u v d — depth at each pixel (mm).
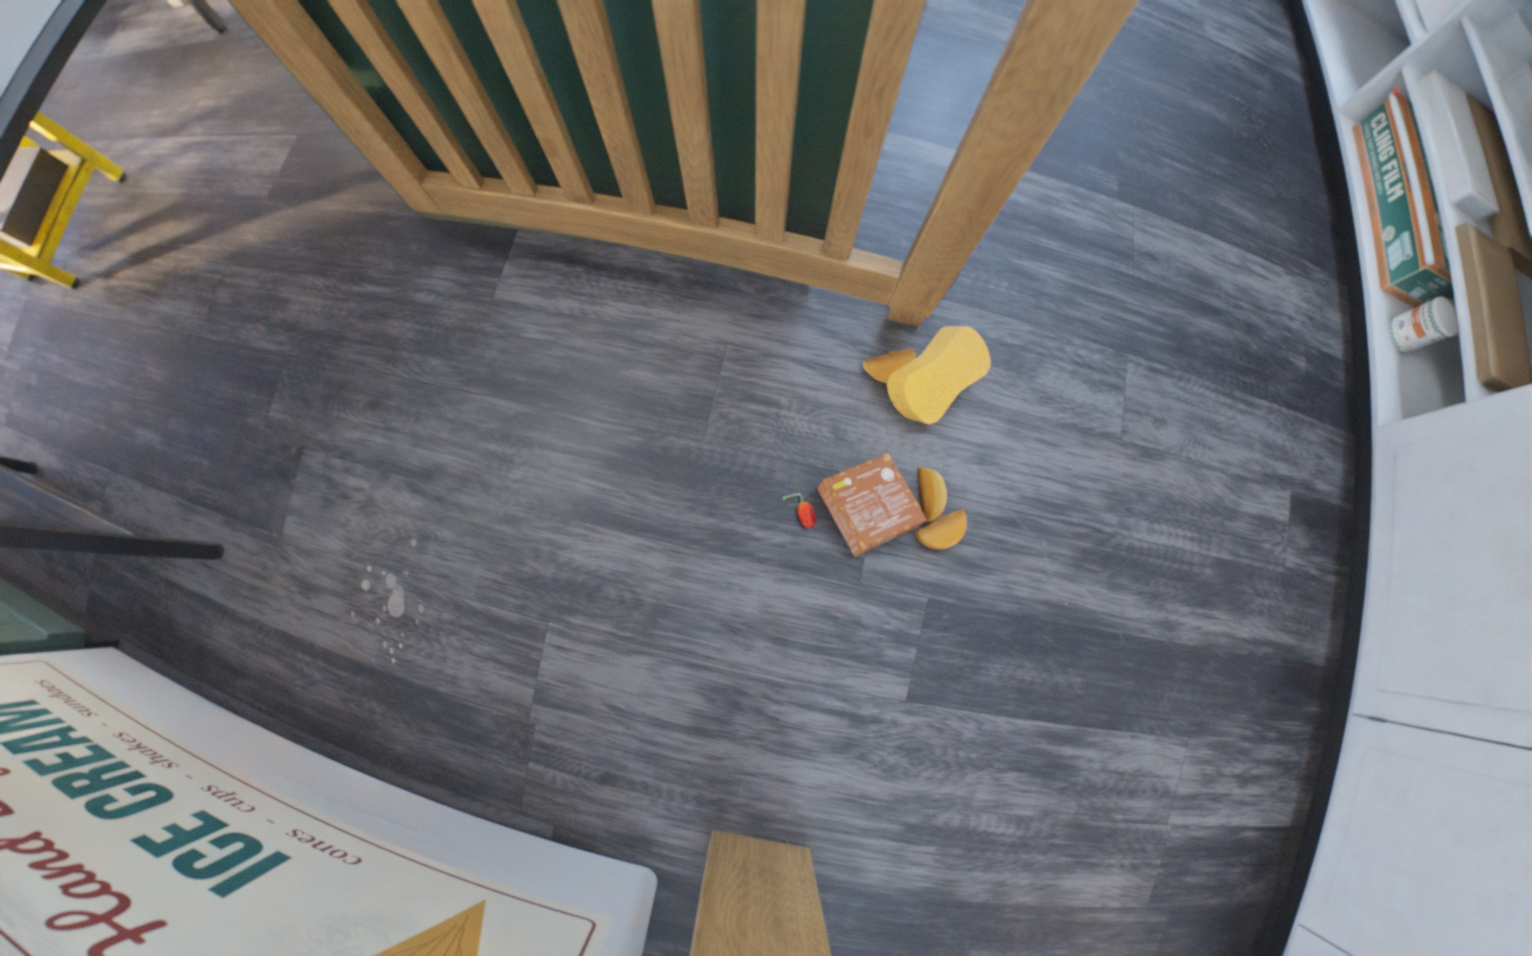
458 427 1079
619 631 1035
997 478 1087
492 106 691
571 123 782
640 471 1075
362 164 1161
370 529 1048
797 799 1000
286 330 1101
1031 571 1064
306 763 863
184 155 1170
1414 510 865
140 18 1262
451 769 990
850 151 639
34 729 549
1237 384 1128
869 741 1017
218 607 1015
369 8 518
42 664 712
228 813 628
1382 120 1017
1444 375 1030
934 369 1025
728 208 947
